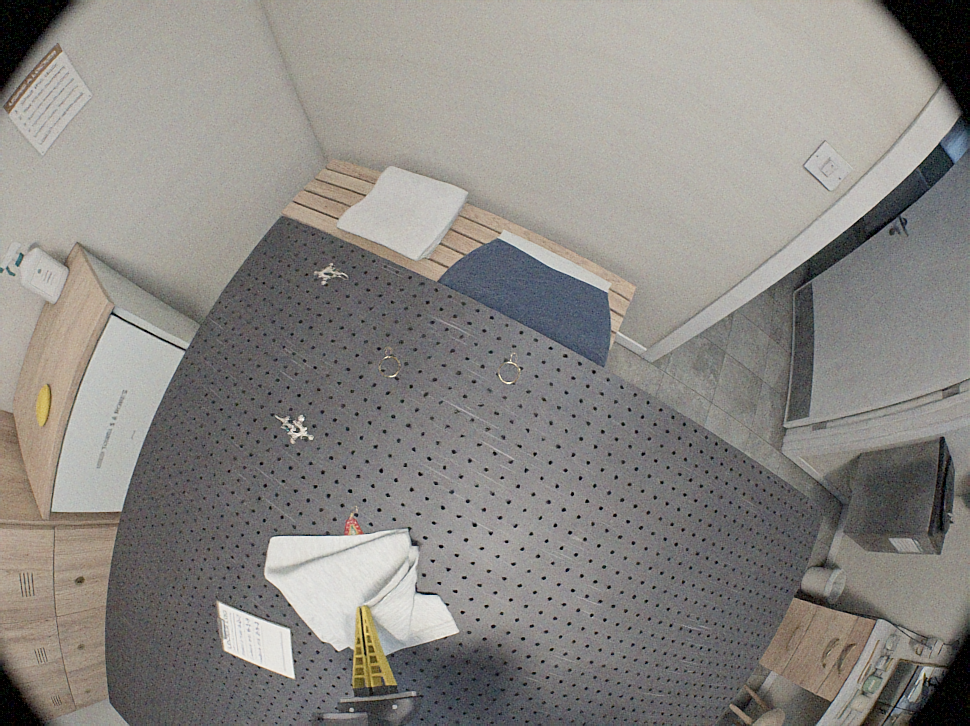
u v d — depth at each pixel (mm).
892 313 682
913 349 540
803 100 256
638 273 1003
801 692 645
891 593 502
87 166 353
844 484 1020
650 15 304
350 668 377
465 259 1023
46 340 365
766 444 1323
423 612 399
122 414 508
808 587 1040
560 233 1046
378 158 1111
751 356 1436
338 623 382
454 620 404
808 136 309
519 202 1010
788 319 1500
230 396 479
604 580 417
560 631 398
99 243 528
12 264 227
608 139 635
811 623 770
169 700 298
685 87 410
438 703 364
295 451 460
